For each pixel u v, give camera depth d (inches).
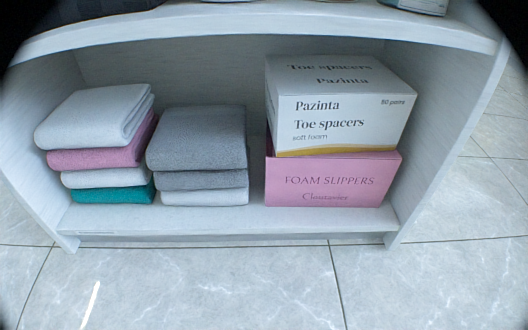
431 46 13.38
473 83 10.62
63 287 17.58
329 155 15.63
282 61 15.91
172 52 19.29
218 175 16.57
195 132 16.37
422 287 17.92
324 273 18.80
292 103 12.98
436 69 13.22
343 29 8.75
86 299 17.08
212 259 19.54
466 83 11.08
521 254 19.50
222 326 16.21
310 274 18.74
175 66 20.14
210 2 10.41
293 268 19.06
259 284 18.20
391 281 18.31
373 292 17.77
